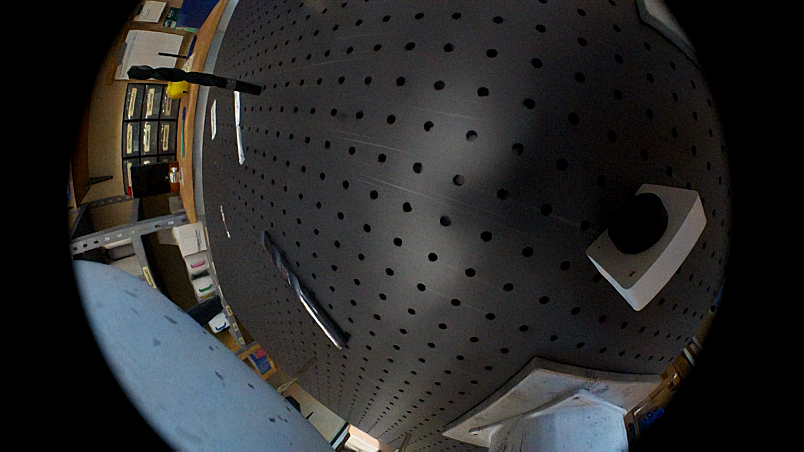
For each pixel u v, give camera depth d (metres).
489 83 0.084
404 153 0.111
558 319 0.086
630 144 0.056
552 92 0.071
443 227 0.109
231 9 0.241
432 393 0.138
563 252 0.082
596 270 0.074
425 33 0.091
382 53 0.104
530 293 0.092
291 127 0.149
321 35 0.121
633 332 0.059
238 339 0.690
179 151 0.393
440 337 0.123
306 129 0.141
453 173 0.101
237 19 0.198
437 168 0.104
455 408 0.131
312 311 0.166
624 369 0.059
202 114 0.330
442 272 0.114
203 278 0.562
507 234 0.094
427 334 0.127
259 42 0.162
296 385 1.392
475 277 0.105
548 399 0.079
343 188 0.134
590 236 0.074
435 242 0.112
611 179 0.065
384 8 0.096
